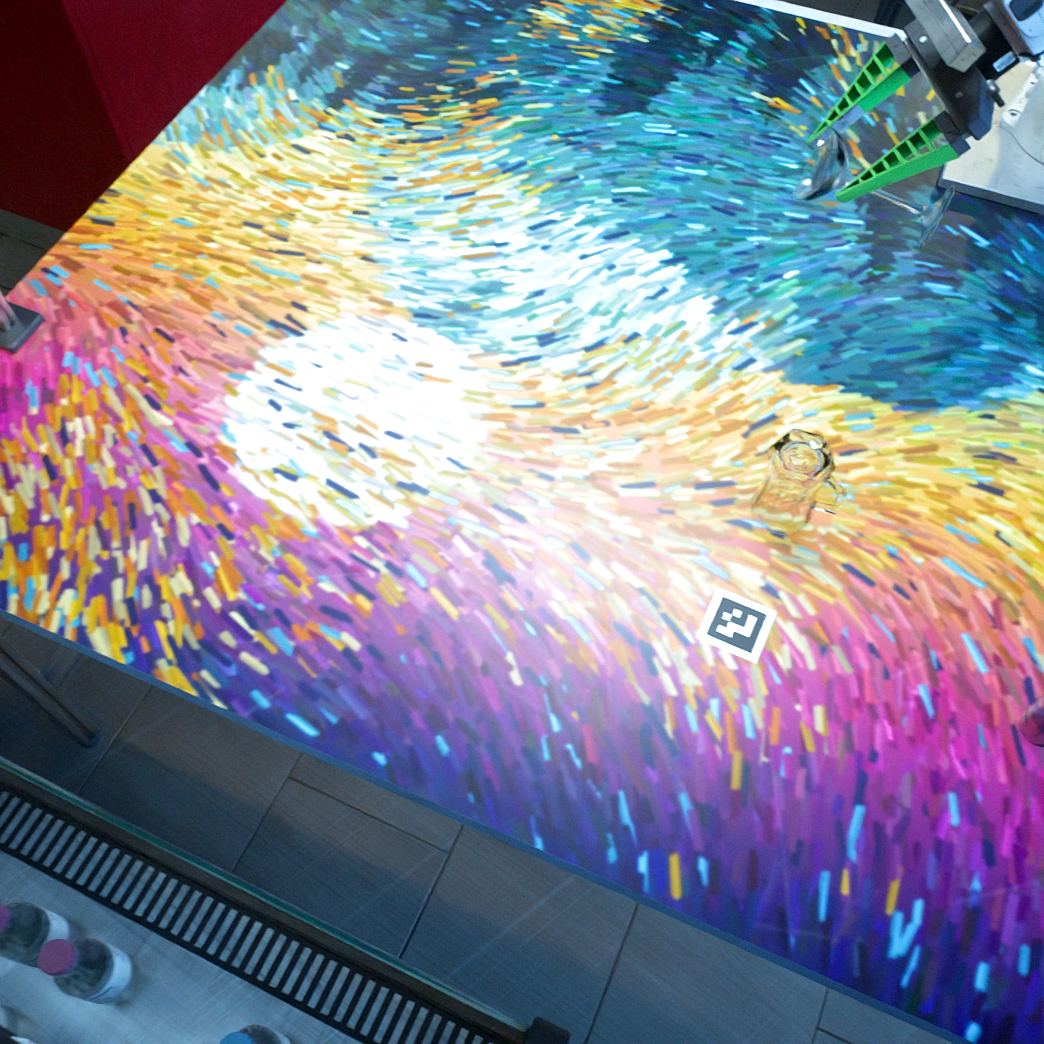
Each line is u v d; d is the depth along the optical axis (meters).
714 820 0.905
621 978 1.521
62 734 1.723
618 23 1.524
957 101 0.918
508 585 1.029
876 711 0.957
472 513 1.074
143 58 1.852
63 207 2.135
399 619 1.009
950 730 0.947
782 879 0.878
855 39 1.500
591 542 1.055
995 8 0.895
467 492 1.088
